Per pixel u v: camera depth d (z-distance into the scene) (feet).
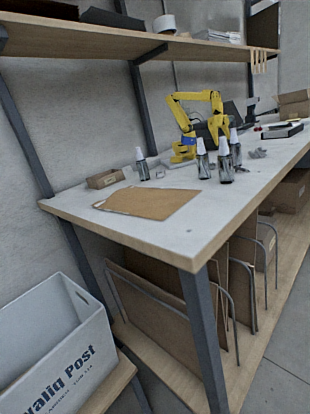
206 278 1.291
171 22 2.925
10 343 2.408
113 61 3.156
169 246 1.100
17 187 2.486
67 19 1.958
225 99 5.578
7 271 2.521
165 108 4.051
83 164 3.031
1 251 2.453
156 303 2.407
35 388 1.675
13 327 2.423
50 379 1.763
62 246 2.962
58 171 2.796
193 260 0.978
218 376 1.636
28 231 2.629
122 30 2.235
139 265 3.059
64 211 2.011
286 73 7.902
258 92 7.025
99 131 3.142
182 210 1.468
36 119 2.537
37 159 2.450
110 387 2.194
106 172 2.786
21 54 2.155
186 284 1.279
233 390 2.351
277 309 3.108
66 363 1.854
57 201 2.402
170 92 4.092
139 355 2.924
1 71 2.253
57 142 2.740
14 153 2.423
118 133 3.380
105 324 2.125
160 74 3.850
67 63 2.705
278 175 1.754
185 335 2.254
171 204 1.566
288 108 4.327
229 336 2.899
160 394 2.974
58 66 2.635
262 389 2.789
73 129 2.865
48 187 2.575
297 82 7.798
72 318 2.916
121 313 3.366
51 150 2.701
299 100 4.130
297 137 2.775
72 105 2.815
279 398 2.675
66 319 2.857
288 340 3.258
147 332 3.080
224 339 2.639
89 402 2.114
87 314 2.553
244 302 2.770
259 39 5.448
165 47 2.782
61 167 2.817
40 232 2.731
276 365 2.997
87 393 2.125
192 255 0.991
